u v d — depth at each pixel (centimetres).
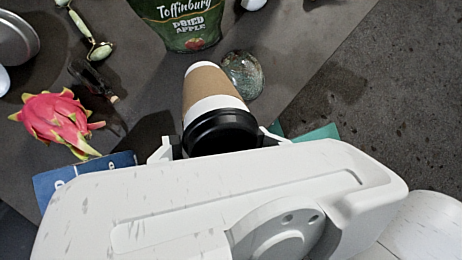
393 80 151.9
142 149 42.4
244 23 44.3
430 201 28.4
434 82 155.7
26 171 40.1
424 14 153.9
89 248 7.5
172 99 42.9
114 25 41.4
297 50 45.7
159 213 9.3
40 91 40.1
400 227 28.1
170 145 15.3
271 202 8.7
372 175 13.0
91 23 41.0
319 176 13.1
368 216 10.2
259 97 44.9
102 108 41.4
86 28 39.8
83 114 38.4
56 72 40.4
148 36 42.2
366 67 149.4
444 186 157.9
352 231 10.3
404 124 153.1
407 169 154.2
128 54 41.8
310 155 14.7
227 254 7.9
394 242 27.3
